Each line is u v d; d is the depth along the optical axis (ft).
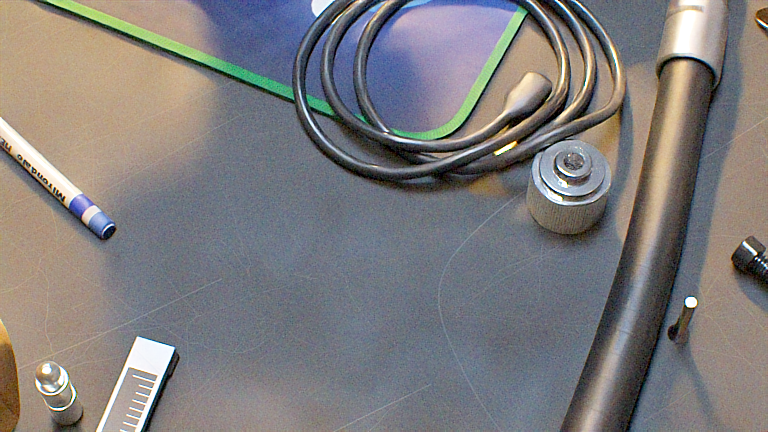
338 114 1.799
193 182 1.773
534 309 1.671
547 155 1.698
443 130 1.804
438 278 1.695
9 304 1.676
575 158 1.689
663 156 1.706
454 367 1.629
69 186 1.744
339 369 1.628
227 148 1.801
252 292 1.685
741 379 1.617
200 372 1.627
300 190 1.765
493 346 1.644
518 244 1.720
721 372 1.622
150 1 1.930
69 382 1.530
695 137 1.731
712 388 1.611
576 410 1.528
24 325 1.660
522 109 1.791
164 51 1.891
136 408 1.577
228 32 1.897
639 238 1.644
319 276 1.697
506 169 1.782
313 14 1.913
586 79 1.838
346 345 1.646
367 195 1.761
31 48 1.898
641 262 1.622
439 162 1.733
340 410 1.600
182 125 1.822
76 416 1.578
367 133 1.771
